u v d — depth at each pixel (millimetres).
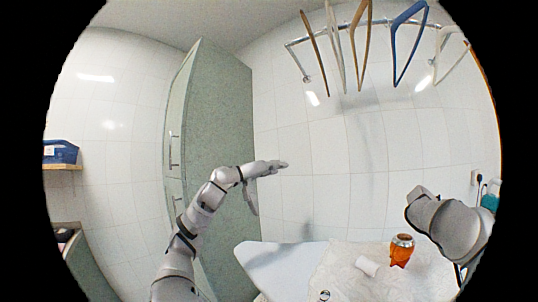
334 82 545
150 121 655
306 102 640
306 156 653
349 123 524
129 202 490
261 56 813
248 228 727
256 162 310
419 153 331
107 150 375
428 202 101
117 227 367
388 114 411
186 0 291
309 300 190
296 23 623
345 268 275
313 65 598
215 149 578
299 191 677
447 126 215
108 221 319
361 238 477
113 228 338
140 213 546
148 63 536
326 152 594
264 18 629
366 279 202
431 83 234
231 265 558
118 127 439
